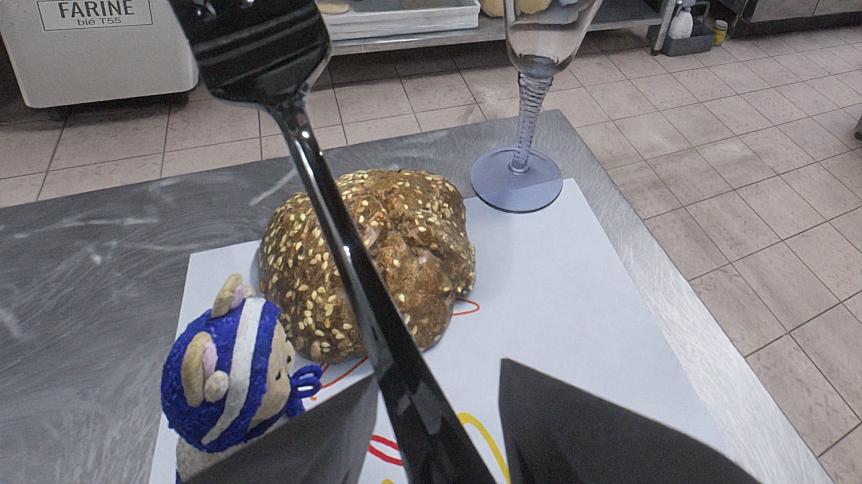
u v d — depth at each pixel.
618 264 0.346
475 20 1.933
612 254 0.352
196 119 1.564
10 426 0.221
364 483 0.226
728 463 0.070
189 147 1.472
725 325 1.325
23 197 1.258
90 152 1.397
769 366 1.256
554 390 0.098
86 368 0.243
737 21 2.728
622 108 2.047
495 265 0.327
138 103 1.575
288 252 0.275
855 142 2.163
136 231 0.301
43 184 1.296
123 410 0.232
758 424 0.278
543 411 0.089
